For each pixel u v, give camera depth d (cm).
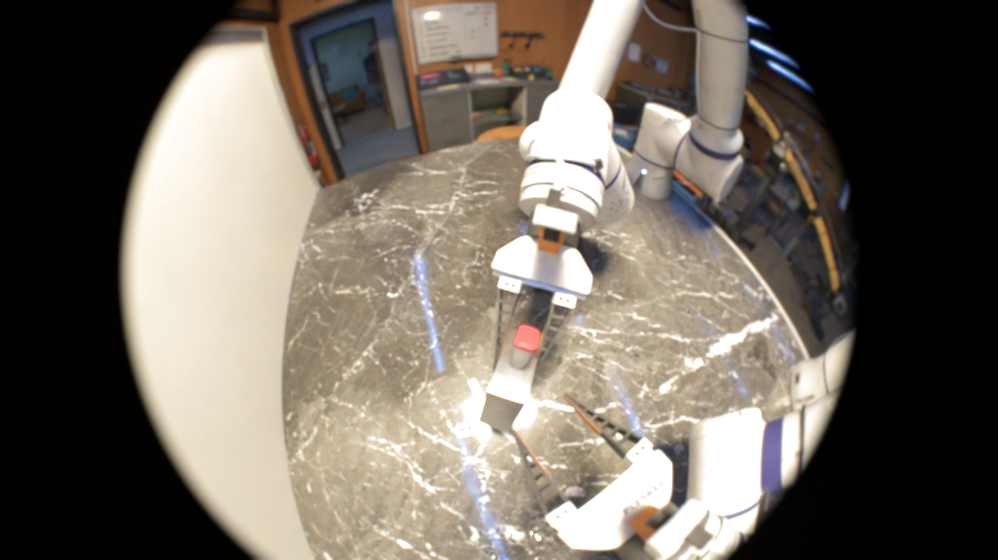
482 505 26.0
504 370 24.4
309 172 74.8
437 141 222.0
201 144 20.2
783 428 8.1
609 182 30.1
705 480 12.8
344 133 410.4
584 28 26.9
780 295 131.1
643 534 7.8
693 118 38.0
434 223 63.8
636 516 9.9
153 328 9.7
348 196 76.8
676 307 44.7
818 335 87.9
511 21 172.6
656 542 5.4
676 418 30.8
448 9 148.1
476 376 39.4
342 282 52.9
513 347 23.0
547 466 29.5
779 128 223.2
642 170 66.9
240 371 26.2
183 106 11.8
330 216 70.3
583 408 21.8
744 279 47.3
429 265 54.9
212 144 23.6
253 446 21.1
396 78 299.1
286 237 54.9
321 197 79.2
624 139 166.1
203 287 22.1
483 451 31.6
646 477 13.0
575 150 23.5
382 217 67.1
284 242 53.4
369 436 32.5
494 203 68.0
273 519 14.4
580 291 25.5
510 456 30.9
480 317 46.4
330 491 25.1
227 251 29.9
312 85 170.3
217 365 21.1
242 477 14.8
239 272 33.0
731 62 18.5
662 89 265.6
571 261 25.9
